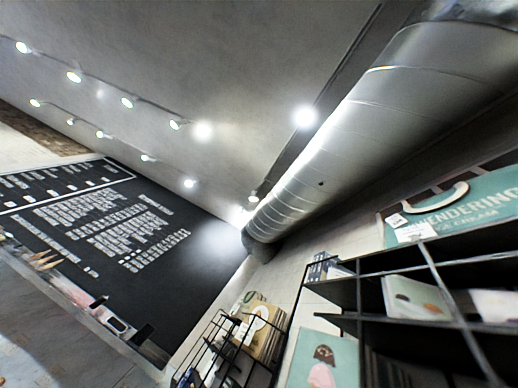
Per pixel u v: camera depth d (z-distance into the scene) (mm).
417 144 662
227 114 1396
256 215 1546
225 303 1792
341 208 1348
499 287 323
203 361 1287
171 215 2491
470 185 379
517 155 493
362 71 866
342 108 733
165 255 1993
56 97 2545
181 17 1075
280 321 764
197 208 2773
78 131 3020
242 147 1557
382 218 796
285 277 1218
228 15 961
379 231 727
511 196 294
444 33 449
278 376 595
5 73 2792
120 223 2137
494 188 328
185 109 1563
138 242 2015
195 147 1858
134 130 2182
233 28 991
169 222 2382
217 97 1334
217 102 1364
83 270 1629
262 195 1886
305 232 1662
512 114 626
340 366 310
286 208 1181
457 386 278
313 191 972
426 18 472
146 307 1556
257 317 796
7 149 2684
